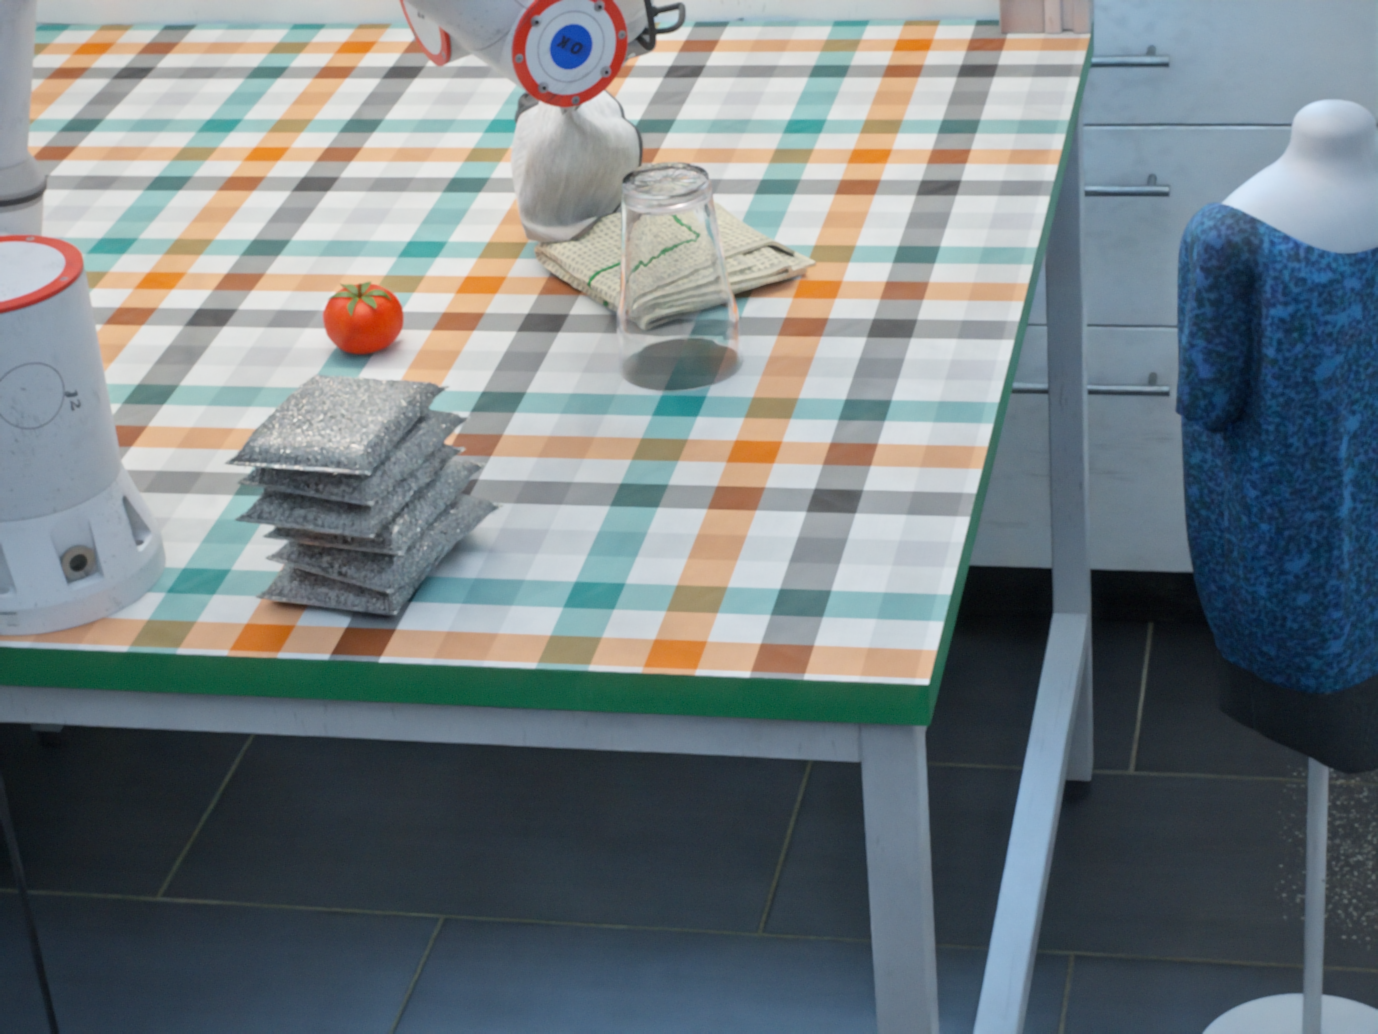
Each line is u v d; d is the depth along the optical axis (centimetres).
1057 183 240.6
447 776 317.2
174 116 265.8
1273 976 276.9
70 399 183.4
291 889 301.3
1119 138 299.7
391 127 259.2
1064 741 274.5
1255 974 277.4
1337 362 221.7
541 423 207.1
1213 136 297.7
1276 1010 271.2
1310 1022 261.8
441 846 305.9
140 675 185.0
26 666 186.5
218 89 271.0
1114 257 306.0
